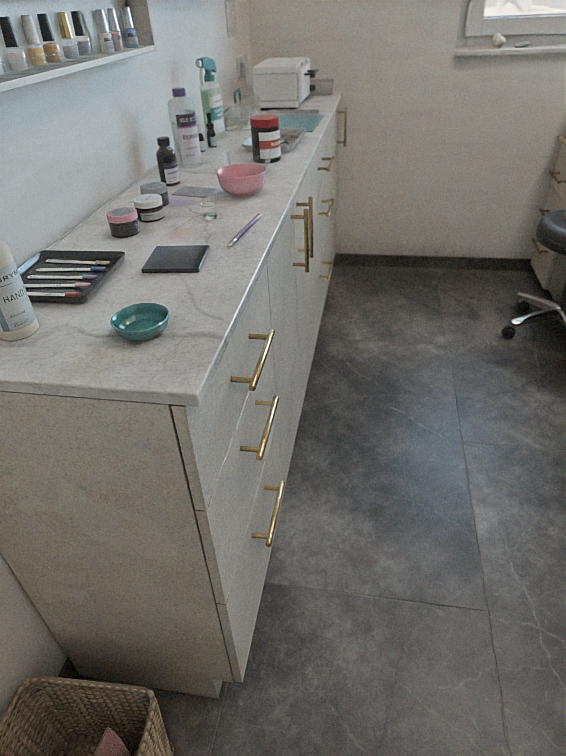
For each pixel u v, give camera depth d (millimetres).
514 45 2258
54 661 1108
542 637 1218
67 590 946
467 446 1729
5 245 663
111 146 1202
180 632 973
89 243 987
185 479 698
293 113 1941
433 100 2349
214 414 742
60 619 1025
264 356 862
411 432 1793
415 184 2581
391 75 2317
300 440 1783
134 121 1305
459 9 2138
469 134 2408
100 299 801
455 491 1578
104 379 631
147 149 1387
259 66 1937
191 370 639
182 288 820
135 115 1308
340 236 2806
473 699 1119
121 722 1017
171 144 1542
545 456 1679
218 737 1080
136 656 1072
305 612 1290
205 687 1113
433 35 2205
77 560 874
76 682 944
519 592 1310
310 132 1680
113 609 961
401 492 1583
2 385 645
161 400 615
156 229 1033
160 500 735
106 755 935
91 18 1077
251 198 1165
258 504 1112
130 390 614
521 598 1297
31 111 922
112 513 774
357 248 2831
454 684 1144
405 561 1393
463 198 2584
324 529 1486
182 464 682
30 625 1017
